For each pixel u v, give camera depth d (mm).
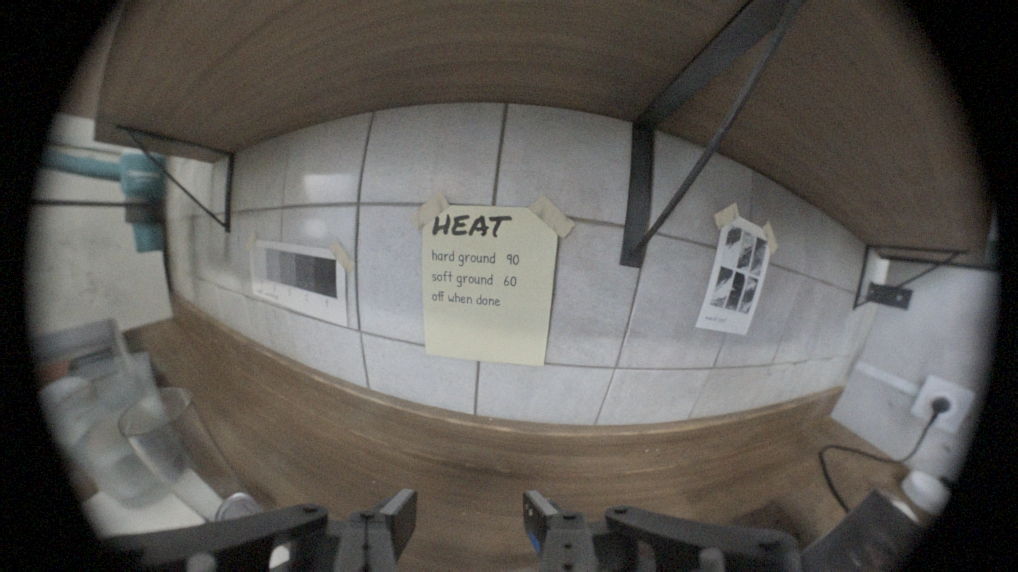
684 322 196
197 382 167
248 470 113
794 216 158
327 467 168
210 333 241
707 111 109
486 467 227
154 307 205
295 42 63
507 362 212
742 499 134
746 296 183
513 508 175
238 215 204
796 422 199
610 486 202
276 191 193
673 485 187
